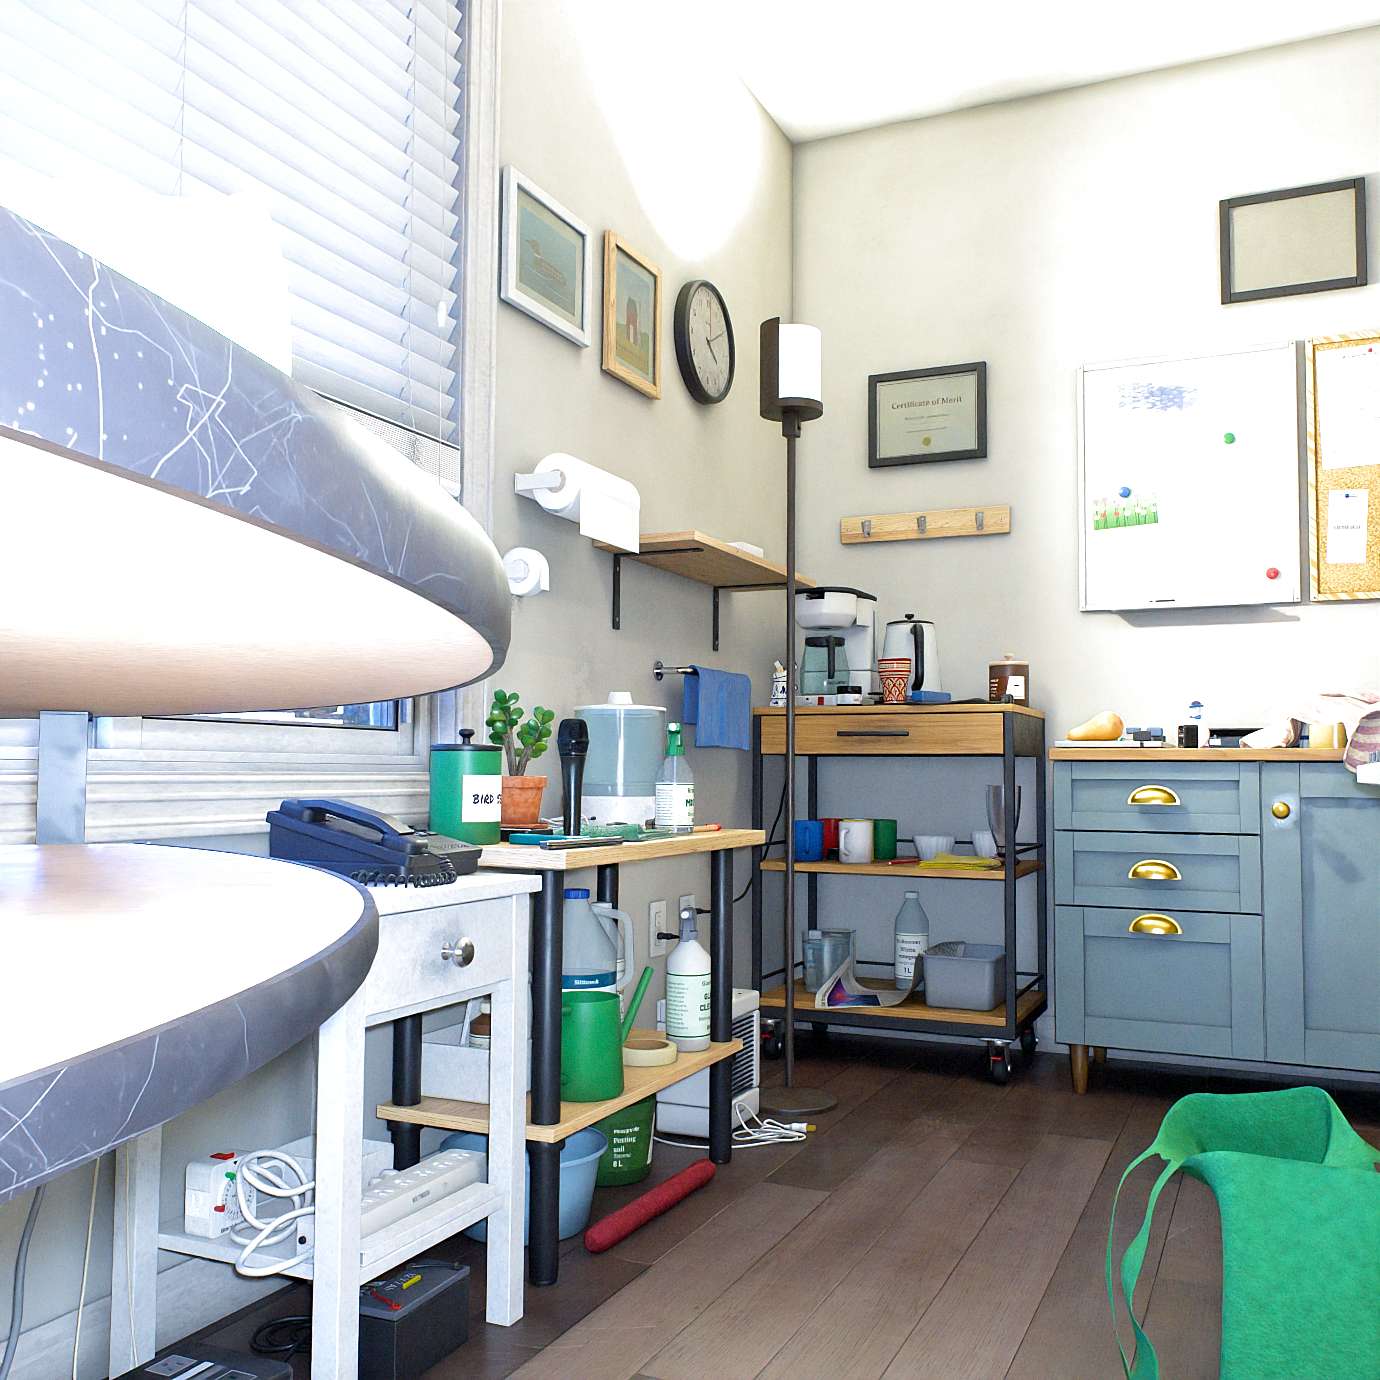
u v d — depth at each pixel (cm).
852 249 356.9
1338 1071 296.0
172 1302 155.7
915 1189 215.2
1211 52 317.9
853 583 351.5
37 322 15.8
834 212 359.7
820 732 307.3
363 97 194.3
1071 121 334.1
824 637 322.7
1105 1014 276.2
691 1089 243.4
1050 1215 203.1
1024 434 334.7
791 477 277.2
